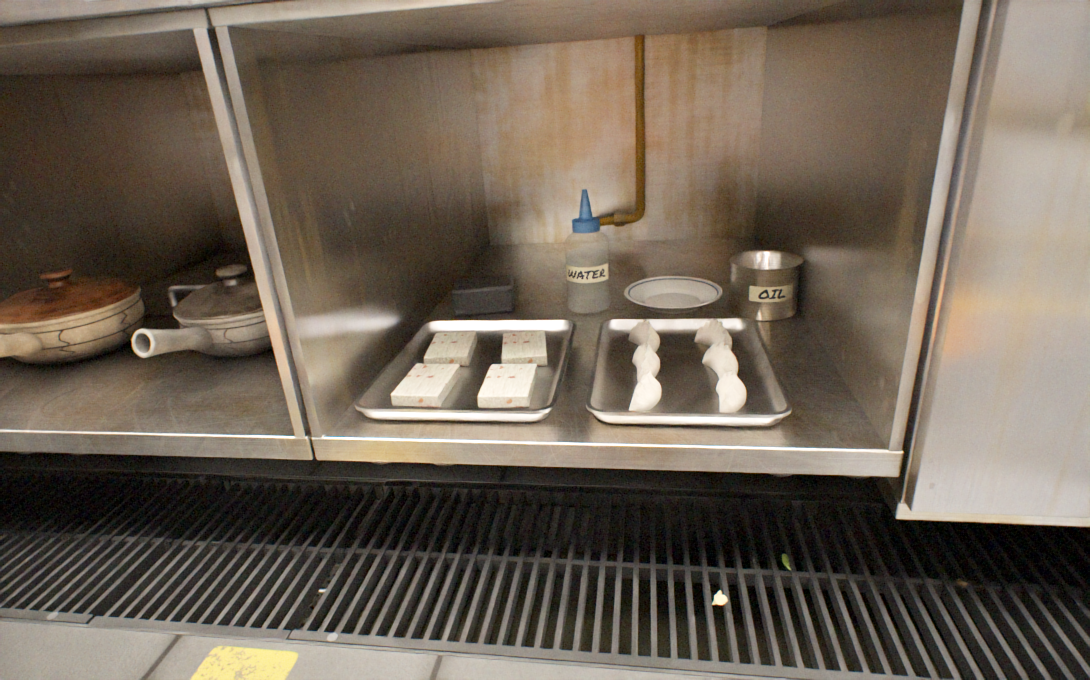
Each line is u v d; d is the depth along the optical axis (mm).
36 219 1055
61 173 1100
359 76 779
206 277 1300
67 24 551
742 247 1271
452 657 655
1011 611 680
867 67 649
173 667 667
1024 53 442
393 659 658
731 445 621
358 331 774
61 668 676
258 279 622
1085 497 566
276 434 701
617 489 897
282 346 649
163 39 611
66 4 526
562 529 840
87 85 1151
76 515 936
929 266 525
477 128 1323
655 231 1360
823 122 810
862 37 663
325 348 695
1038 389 533
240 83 550
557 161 1333
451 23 661
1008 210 482
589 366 808
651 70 1239
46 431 744
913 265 539
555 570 775
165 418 754
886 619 664
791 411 673
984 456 564
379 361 835
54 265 1087
